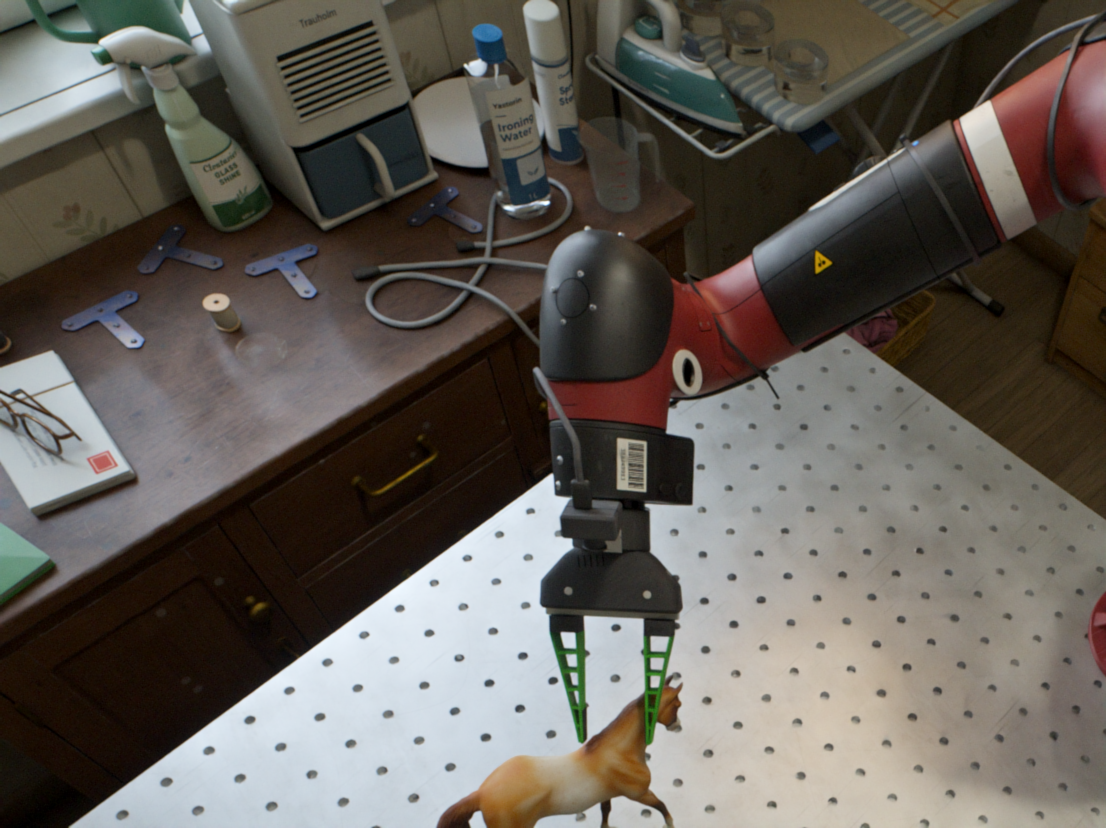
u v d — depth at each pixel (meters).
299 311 1.360
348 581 1.519
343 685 1.175
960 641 1.329
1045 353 2.751
